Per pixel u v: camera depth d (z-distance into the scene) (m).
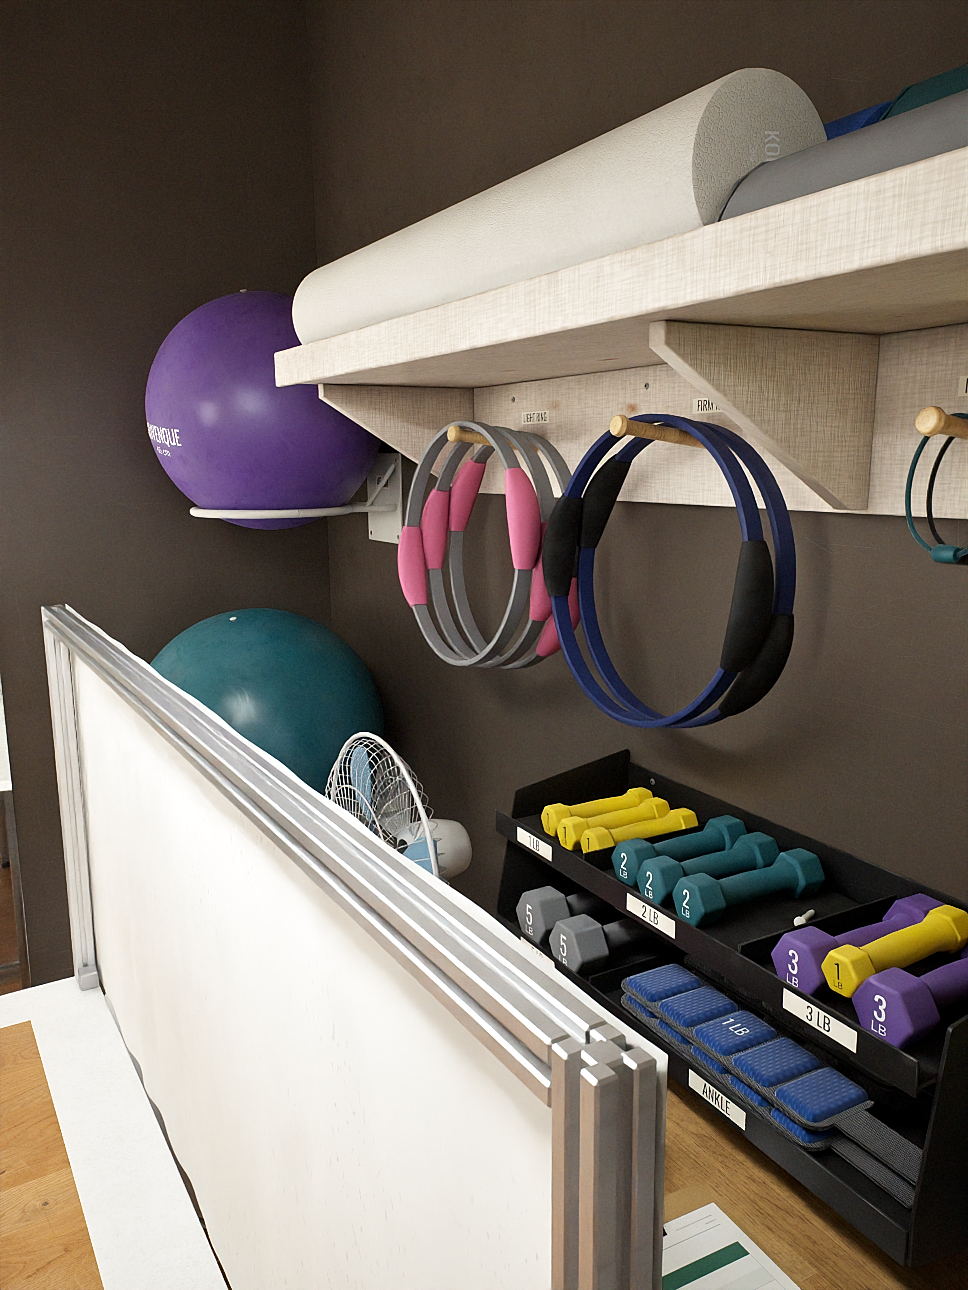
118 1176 1.217
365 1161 0.681
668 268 0.747
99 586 2.178
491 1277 0.539
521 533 1.334
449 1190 0.568
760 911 1.080
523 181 0.970
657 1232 0.399
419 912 0.502
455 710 1.916
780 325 0.908
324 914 0.693
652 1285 0.405
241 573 2.327
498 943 0.470
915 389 0.958
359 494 2.220
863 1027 0.829
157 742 1.110
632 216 0.816
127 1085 1.390
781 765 1.185
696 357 0.878
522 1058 0.413
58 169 2.014
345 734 1.884
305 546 2.393
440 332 1.068
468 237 1.041
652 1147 0.386
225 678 1.819
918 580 0.998
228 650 1.854
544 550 1.321
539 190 0.929
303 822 0.627
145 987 1.327
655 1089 0.382
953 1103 0.809
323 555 2.419
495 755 1.795
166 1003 1.214
